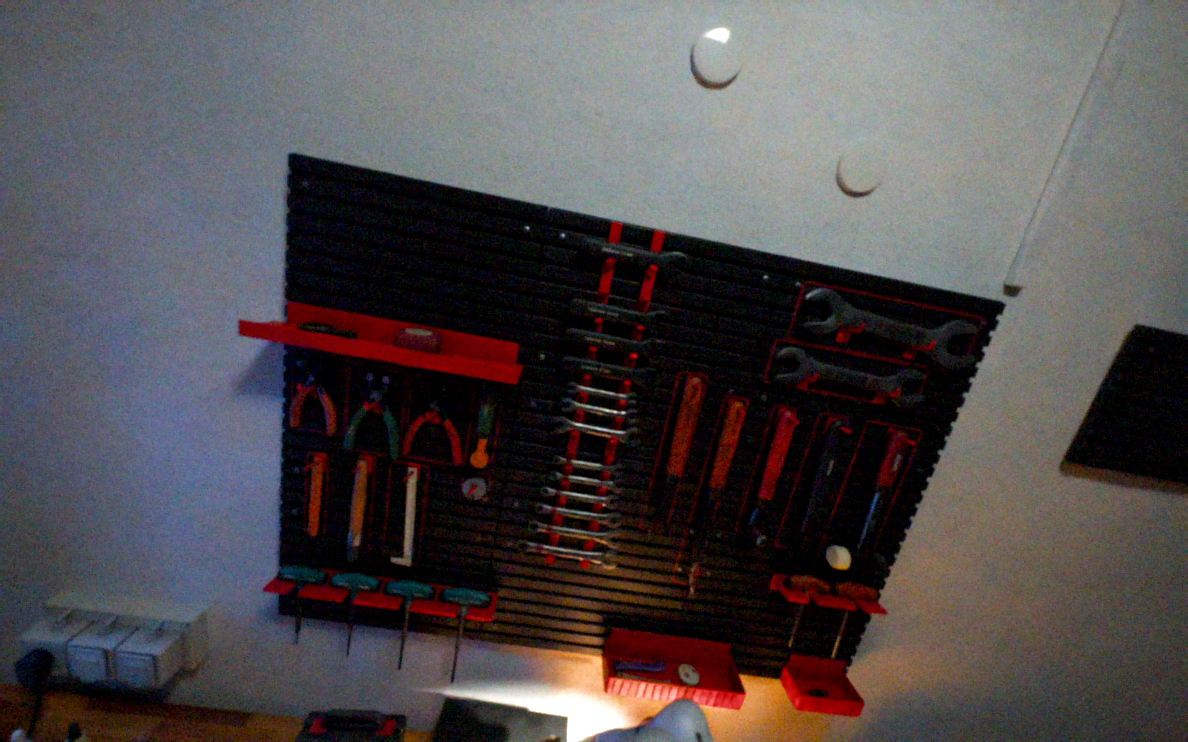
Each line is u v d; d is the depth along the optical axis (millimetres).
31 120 642
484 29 632
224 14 618
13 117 640
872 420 774
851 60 655
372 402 720
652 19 634
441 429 754
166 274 701
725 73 644
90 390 746
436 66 642
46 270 694
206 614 868
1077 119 677
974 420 812
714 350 733
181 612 846
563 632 873
